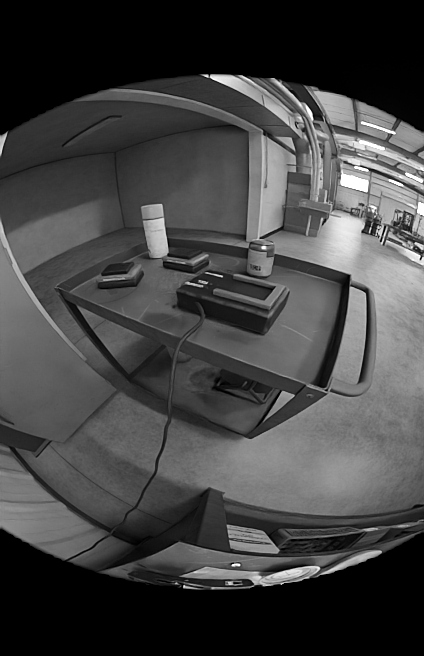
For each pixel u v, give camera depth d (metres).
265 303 0.345
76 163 1.784
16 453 0.618
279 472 0.760
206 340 0.379
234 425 0.853
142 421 1.006
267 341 0.375
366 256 2.985
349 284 0.452
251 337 0.383
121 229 4.272
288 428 0.964
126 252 0.640
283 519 0.379
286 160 2.171
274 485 0.697
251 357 0.349
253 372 0.295
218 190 2.682
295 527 0.319
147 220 0.517
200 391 0.993
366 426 0.897
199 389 1.002
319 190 2.577
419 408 0.889
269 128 0.960
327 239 3.533
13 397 0.476
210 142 1.705
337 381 0.261
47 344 0.589
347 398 1.069
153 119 0.712
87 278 0.563
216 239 3.101
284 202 3.161
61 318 1.676
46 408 0.642
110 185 3.045
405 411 0.907
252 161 1.710
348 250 3.105
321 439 0.887
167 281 0.536
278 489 0.673
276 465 0.796
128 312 0.442
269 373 0.277
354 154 4.951
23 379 0.518
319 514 0.464
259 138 1.235
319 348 0.359
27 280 2.514
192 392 0.989
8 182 0.878
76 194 2.571
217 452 0.876
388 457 0.676
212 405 0.935
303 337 0.381
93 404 0.930
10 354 0.450
